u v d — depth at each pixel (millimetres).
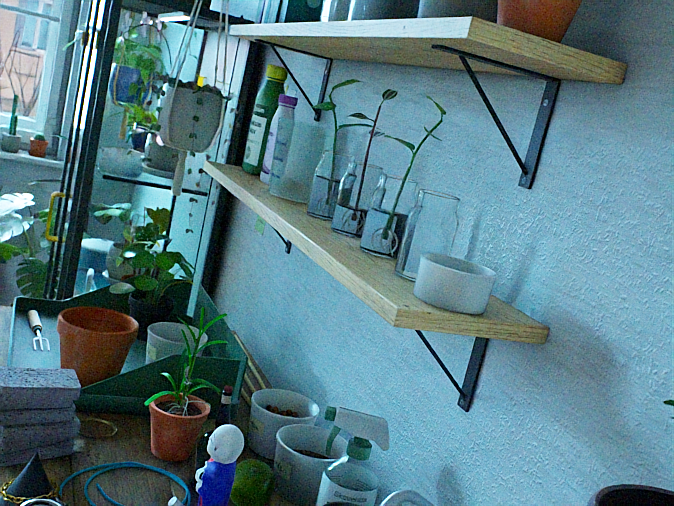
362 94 1489
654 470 729
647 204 783
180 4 2025
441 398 1086
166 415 1193
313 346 1543
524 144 988
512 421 934
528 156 968
